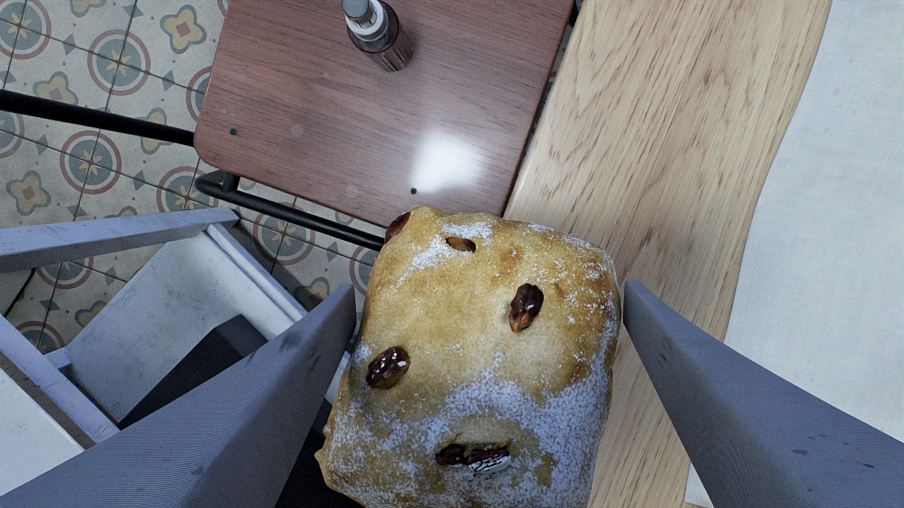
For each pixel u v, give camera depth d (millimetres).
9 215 1184
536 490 135
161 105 1144
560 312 149
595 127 379
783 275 379
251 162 679
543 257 157
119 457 82
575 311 150
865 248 375
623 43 373
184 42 1129
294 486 938
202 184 711
